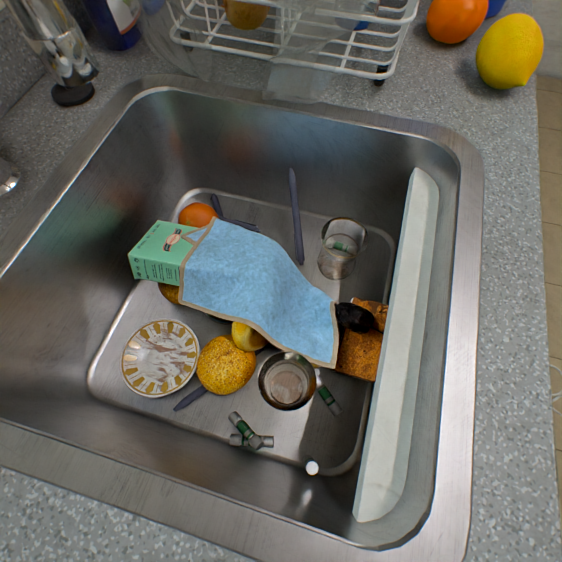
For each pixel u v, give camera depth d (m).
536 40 0.314
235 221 0.454
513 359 0.234
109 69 0.380
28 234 0.280
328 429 0.365
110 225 0.370
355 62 0.385
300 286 0.405
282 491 0.245
